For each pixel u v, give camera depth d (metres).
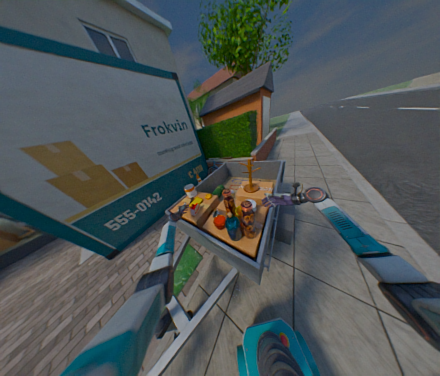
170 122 1.925
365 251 0.266
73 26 2.528
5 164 0.838
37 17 2.180
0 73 0.784
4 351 0.912
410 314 0.188
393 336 0.554
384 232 0.938
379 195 1.252
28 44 0.847
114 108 1.304
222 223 0.590
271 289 0.817
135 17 3.409
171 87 1.856
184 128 2.194
